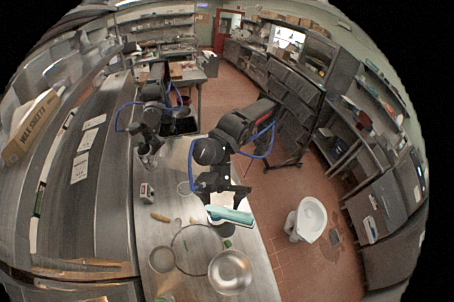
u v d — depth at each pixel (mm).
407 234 434
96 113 598
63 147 622
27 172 150
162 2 2635
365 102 1172
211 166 379
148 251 575
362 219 1246
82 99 2867
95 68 406
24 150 160
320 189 1803
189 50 2102
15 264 72
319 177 1902
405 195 602
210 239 613
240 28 3170
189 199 695
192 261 567
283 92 1372
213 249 594
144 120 434
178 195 702
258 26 2537
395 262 554
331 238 1468
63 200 375
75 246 315
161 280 523
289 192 1752
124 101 774
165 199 690
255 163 1937
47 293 128
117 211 520
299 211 1215
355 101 1362
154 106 432
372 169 1085
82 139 507
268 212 1616
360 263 1266
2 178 136
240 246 603
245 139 356
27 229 133
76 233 332
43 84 255
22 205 130
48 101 211
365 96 1118
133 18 2022
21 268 84
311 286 1211
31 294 82
